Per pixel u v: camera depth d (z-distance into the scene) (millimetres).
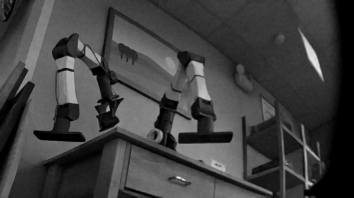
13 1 2084
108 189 852
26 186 1356
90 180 1056
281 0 1633
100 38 1901
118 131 913
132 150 933
